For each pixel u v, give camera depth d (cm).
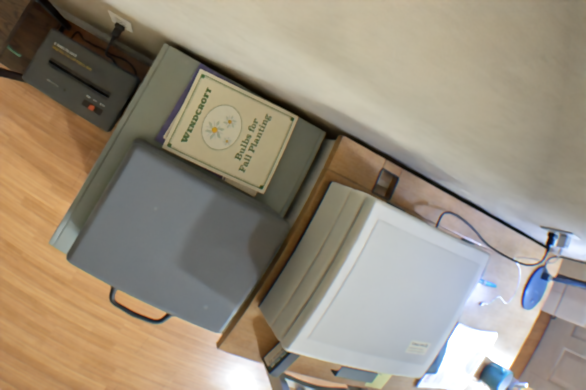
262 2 40.0
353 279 47.7
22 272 130.3
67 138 144.0
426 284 46.1
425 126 43.7
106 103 109.5
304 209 68.9
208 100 79.4
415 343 42.8
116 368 118.9
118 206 61.1
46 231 134.9
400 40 29.4
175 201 61.2
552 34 15.1
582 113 17.1
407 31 27.4
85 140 143.8
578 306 72.4
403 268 47.4
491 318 55.6
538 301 52.8
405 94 38.7
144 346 121.9
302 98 69.1
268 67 62.5
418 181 67.9
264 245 58.8
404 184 68.0
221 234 59.6
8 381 115.4
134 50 137.9
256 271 57.6
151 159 63.1
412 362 41.7
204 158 76.5
